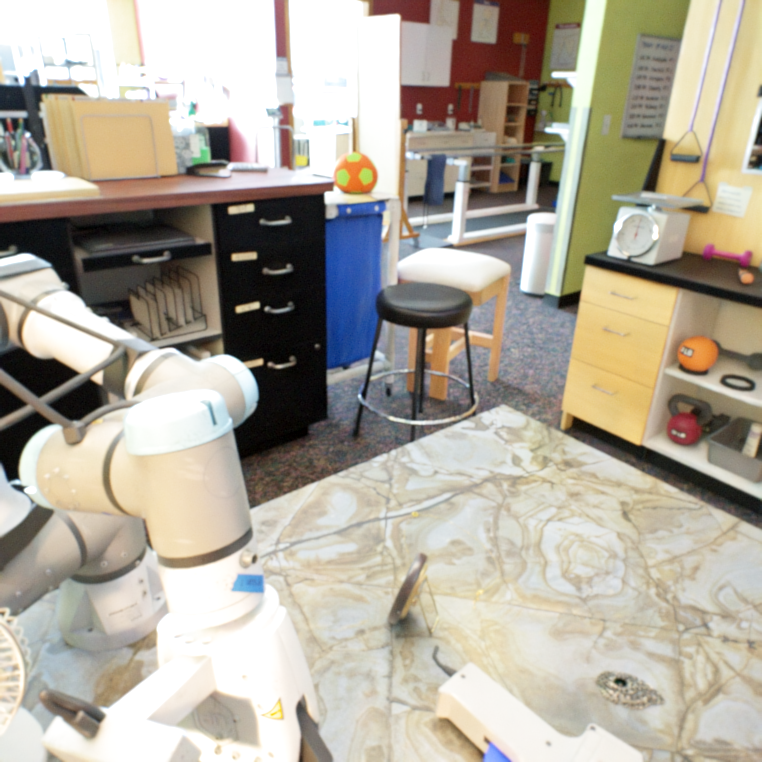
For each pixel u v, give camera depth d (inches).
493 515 37.14
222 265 80.88
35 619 29.00
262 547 33.97
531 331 154.97
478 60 346.77
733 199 92.98
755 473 87.35
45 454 16.36
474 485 39.90
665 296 88.69
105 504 15.53
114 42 371.31
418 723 24.82
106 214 89.76
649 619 30.11
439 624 29.44
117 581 27.15
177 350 89.77
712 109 92.13
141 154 81.42
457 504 38.02
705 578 32.80
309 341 94.45
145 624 28.11
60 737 13.47
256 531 35.17
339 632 28.84
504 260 219.46
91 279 91.58
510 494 39.13
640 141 168.70
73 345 20.62
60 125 77.38
